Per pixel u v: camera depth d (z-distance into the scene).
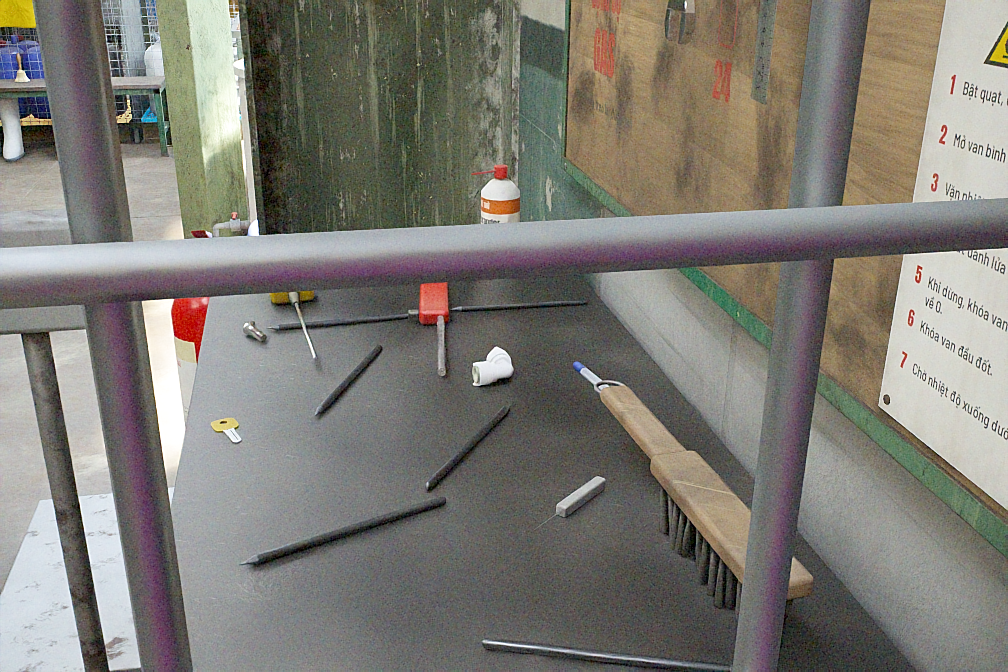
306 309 1.229
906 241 0.069
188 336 1.768
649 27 1.014
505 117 1.752
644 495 0.836
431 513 0.807
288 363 1.079
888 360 0.632
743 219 0.067
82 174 0.061
